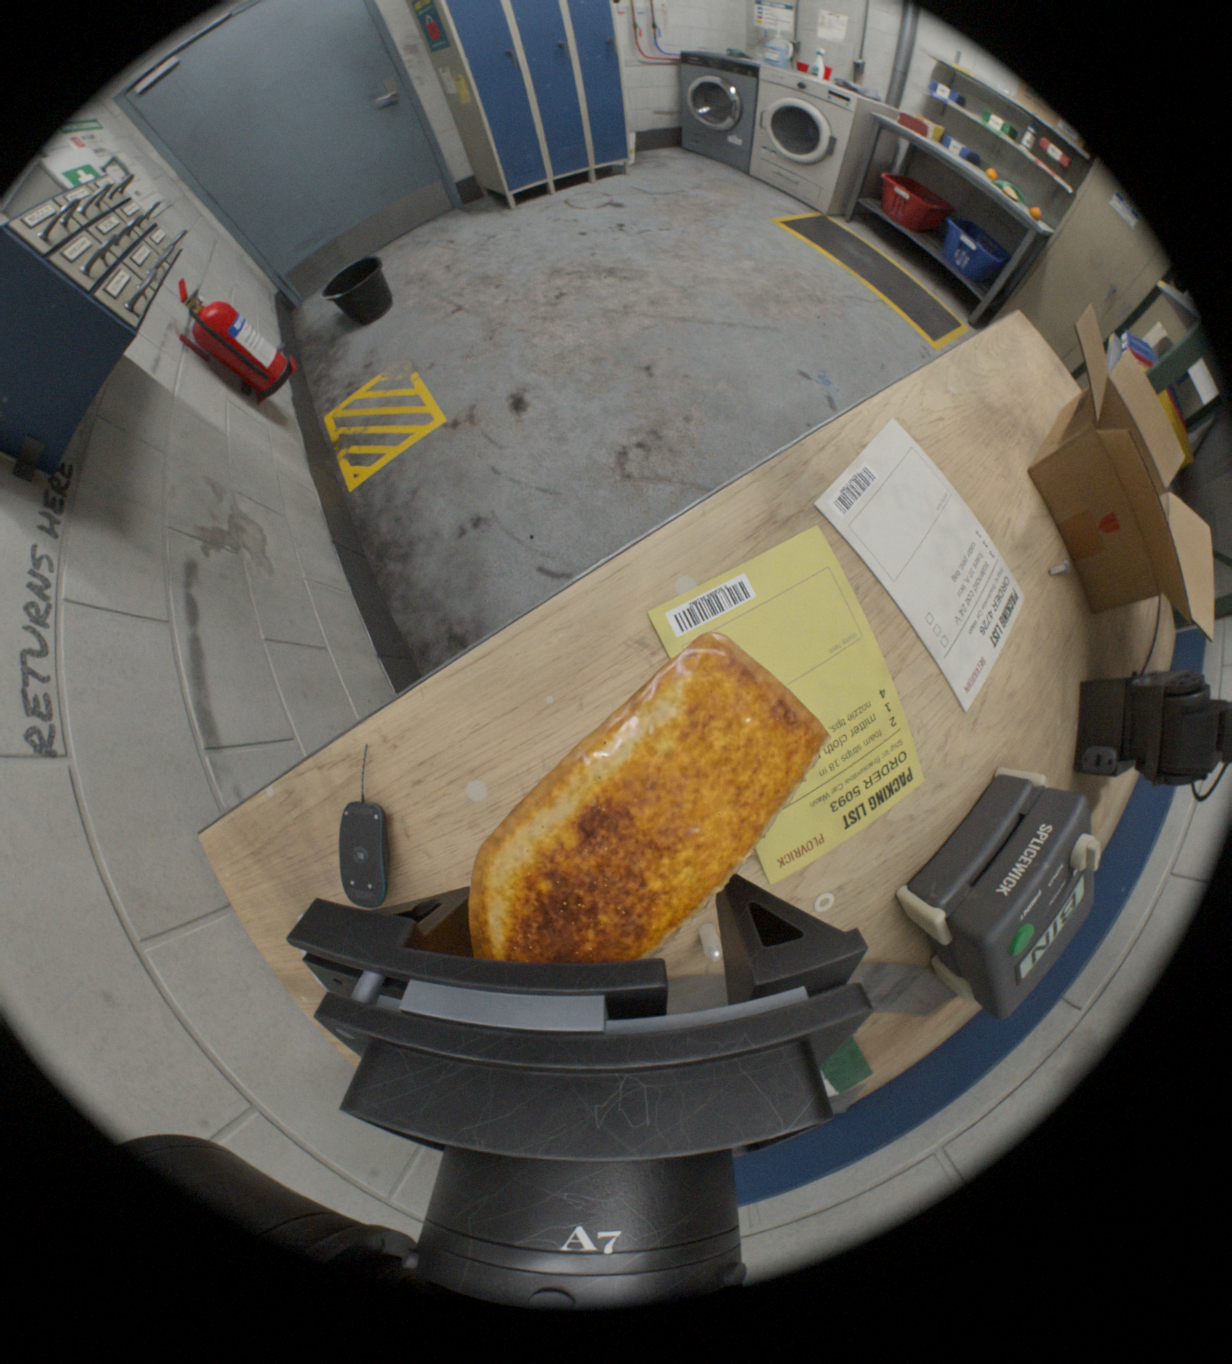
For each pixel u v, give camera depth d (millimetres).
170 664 383
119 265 149
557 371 1317
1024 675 194
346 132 853
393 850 252
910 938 174
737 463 1164
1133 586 106
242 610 594
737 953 78
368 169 1164
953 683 209
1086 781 146
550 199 1603
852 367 1162
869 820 205
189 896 230
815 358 1189
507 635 266
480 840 245
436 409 1364
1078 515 164
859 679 224
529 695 257
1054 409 212
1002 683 199
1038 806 121
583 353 1318
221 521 627
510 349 1370
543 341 1355
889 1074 122
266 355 837
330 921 67
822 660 231
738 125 1129
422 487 1310
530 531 1222
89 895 114
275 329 1386
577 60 679
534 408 1300
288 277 1532
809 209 1371
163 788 283
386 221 1572
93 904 112
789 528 250
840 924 193
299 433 1223
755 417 1182
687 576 255
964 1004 126
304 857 260
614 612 258
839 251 1278
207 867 279
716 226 1393
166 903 197
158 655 367
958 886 140
